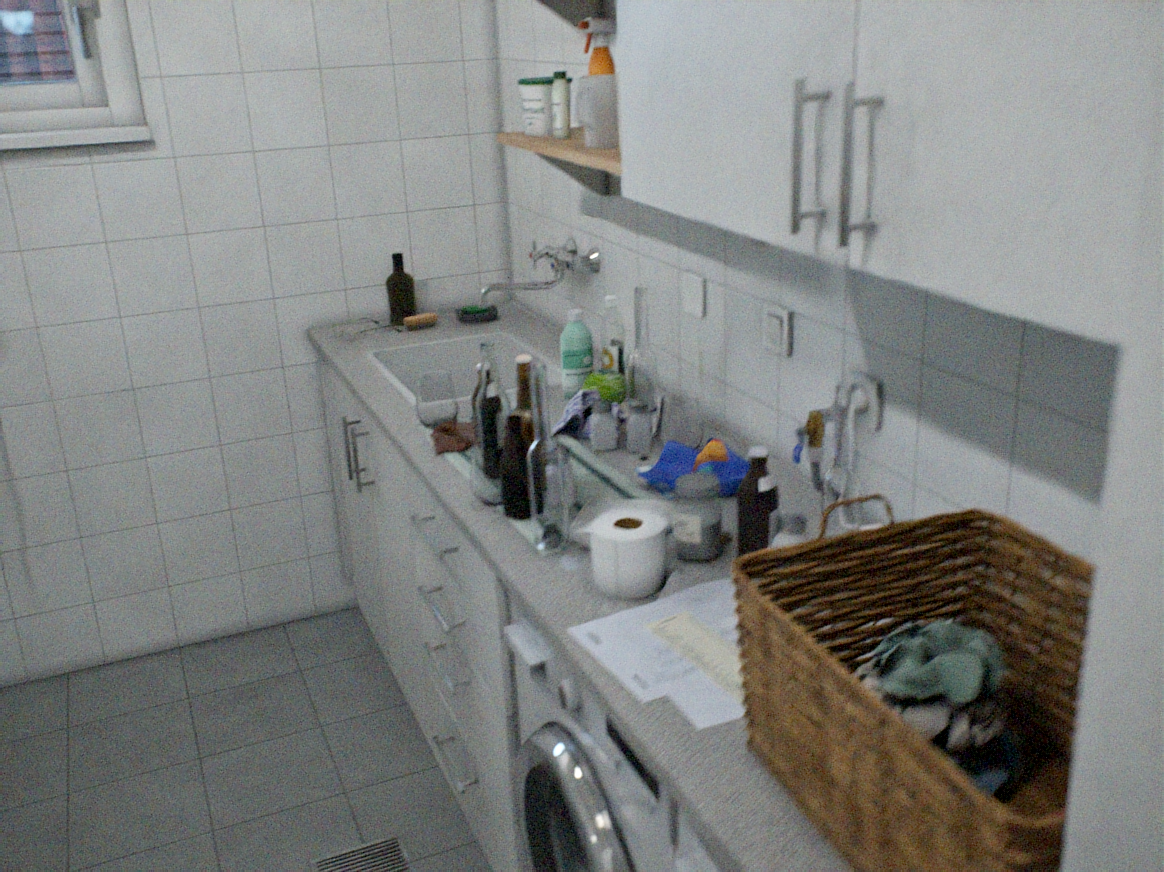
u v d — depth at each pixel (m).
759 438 2.266
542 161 3.098
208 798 2.767
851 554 1.363
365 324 3.333
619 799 1.624
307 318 3.299
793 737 1.232
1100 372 1.451
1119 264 0.958
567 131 2.530
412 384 3.117
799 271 2.036
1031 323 1.544
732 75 1.465
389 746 2.927
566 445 2.323
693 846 1.396
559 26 2.840
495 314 3.319
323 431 3.416
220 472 3.333
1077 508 1.525
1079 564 1.272
